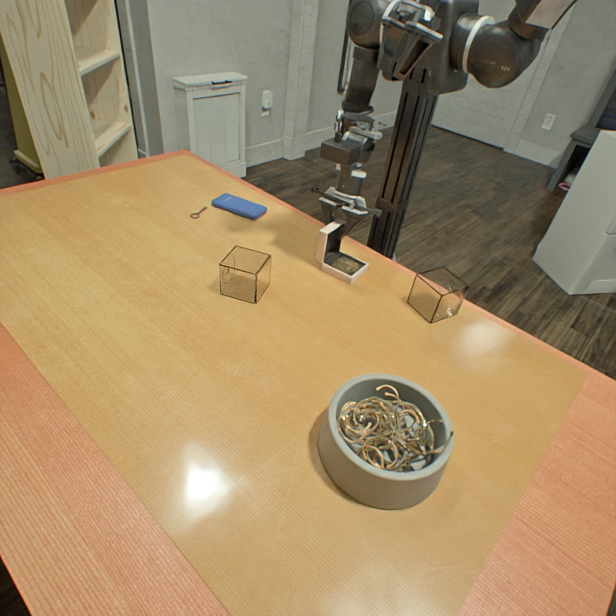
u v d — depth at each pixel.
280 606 0.474
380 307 0.901
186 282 0.892
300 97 3.077
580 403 0.758
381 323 0.862
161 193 1.178
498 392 0.754
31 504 0.527
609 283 2.327
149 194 1.166
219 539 0.520
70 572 0.477
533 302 2.234
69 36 1.663
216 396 0.680
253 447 0.619
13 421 0.609
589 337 2.062
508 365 0.810
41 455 0.576
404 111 0.972
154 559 0.496
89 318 0.781
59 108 1.837
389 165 1.054
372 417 0.628
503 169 3.727
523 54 0.758
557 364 0.827
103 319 0.783
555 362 0.831
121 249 0.956
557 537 0.569
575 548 0.561
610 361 1.945
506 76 0.786
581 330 2.097
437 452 0.563
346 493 0.582
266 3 2.610
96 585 0.471
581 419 0.730
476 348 0.836
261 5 2.592
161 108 2.455
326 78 3.316
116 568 0.485
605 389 0.791
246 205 1.145
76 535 0.507
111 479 0.562
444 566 0.525
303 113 3.182
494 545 0.551
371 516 0.562
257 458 0.607
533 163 3.939
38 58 1.714
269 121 3.108
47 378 0.670
